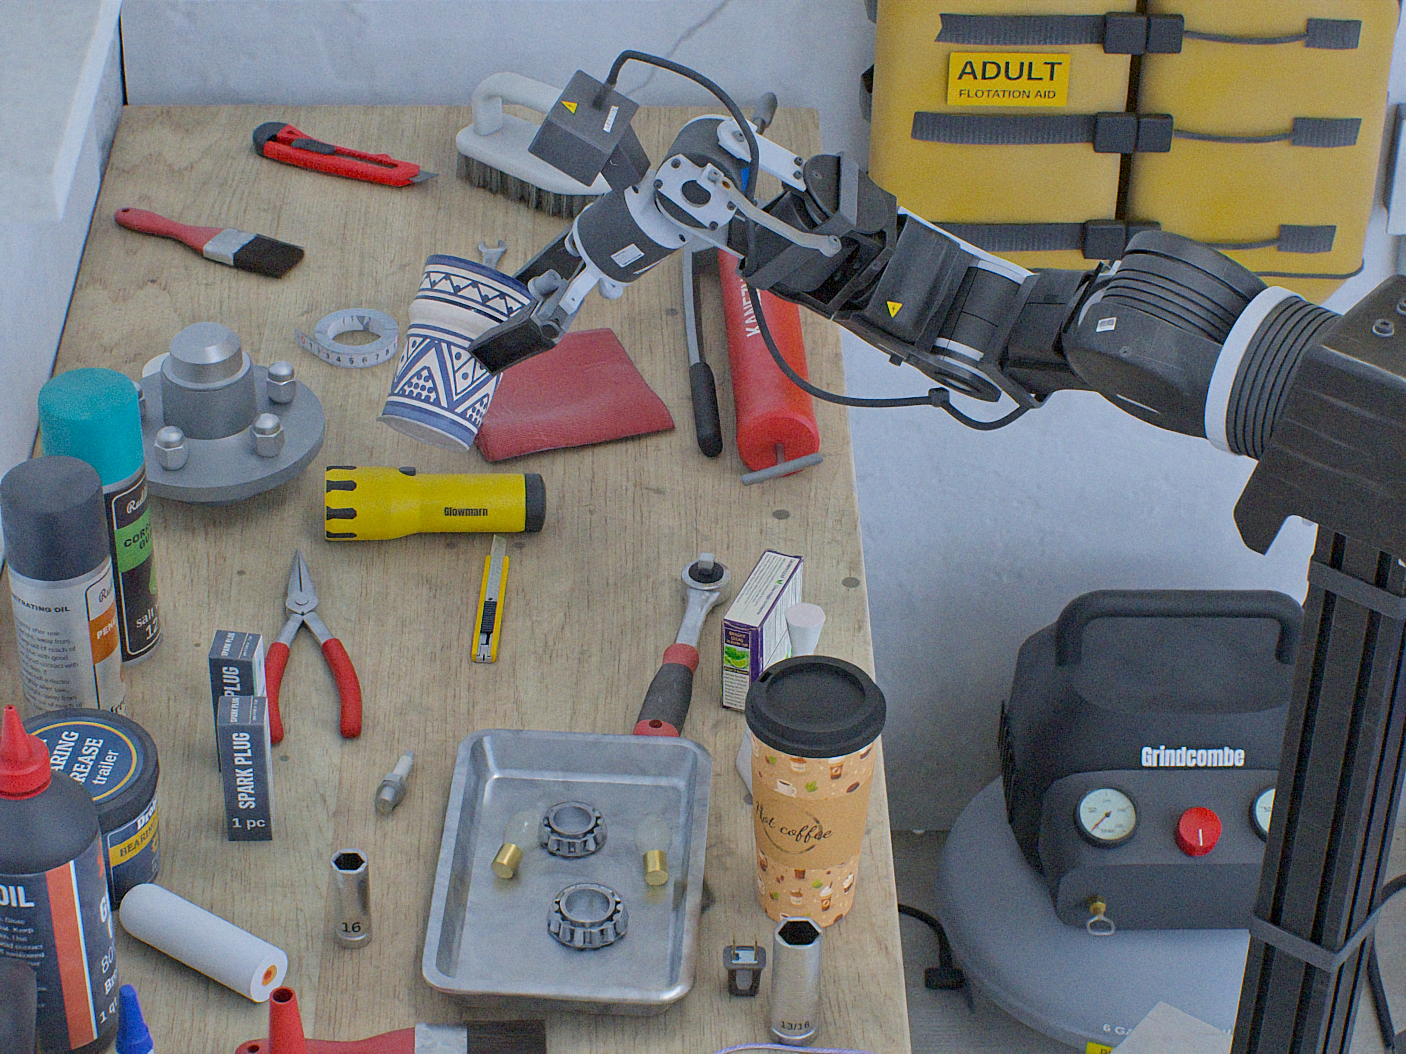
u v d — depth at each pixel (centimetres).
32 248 239.5
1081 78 274.6
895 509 313.3
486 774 209.6
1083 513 314.0
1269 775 291.8
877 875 203.5
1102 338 192.6
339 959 196.4
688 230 210.1
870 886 202.6
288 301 256.0
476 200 269.0
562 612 224.5
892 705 327.4
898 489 312.0
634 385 244.8
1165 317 191.8
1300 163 280.3
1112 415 307.4
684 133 208.2
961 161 279.3
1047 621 321.6
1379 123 278.7
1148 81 276.1
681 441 241.4
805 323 254.7
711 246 258.9
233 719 199.6
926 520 314.1
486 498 229.0
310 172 272.3
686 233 211.2
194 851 203.9
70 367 248.0
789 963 187.2
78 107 123.6
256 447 229.6
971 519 314.2
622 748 209.0
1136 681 295.8
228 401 229.4
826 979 195.9
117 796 195.1
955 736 329.9
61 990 184.3
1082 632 296.2
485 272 216.6
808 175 207.5
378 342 249.0
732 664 213.8
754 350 241.5
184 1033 191.0
